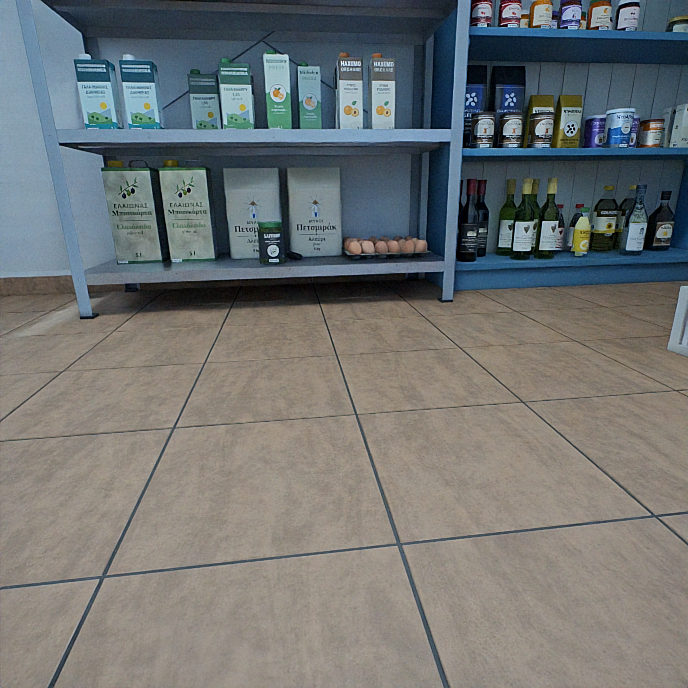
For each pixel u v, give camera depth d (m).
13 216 1.690
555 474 0.589
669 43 1.551
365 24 1.559
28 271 1.755
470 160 1.759
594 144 1.755
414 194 1.844
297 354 1.052
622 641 0.370
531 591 0.417
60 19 1.526
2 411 0.793
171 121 1.661
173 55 1.599
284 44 1.632
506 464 0.613
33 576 0.444
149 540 0.487
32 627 0.391
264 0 1.354
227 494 0.561
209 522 0.513
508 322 1.282
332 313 1.413
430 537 0.485
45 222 1.710
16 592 0.426
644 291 1.645
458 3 1.261
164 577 0.440
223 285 1.860
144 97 1.300
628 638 0.372
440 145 1.552
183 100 1.645
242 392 0.853
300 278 1.892
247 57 1.629
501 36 1.453
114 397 0.840
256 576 0.439
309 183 1.583
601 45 1.560
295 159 1.755
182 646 0.372
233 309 1.484
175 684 0.343
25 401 0.834
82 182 1.684
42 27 1.526
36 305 1.587
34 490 0.575
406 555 0.462
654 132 1.765
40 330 1.281
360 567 0.447
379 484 0.578
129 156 1.678
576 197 1.930
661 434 0.682
